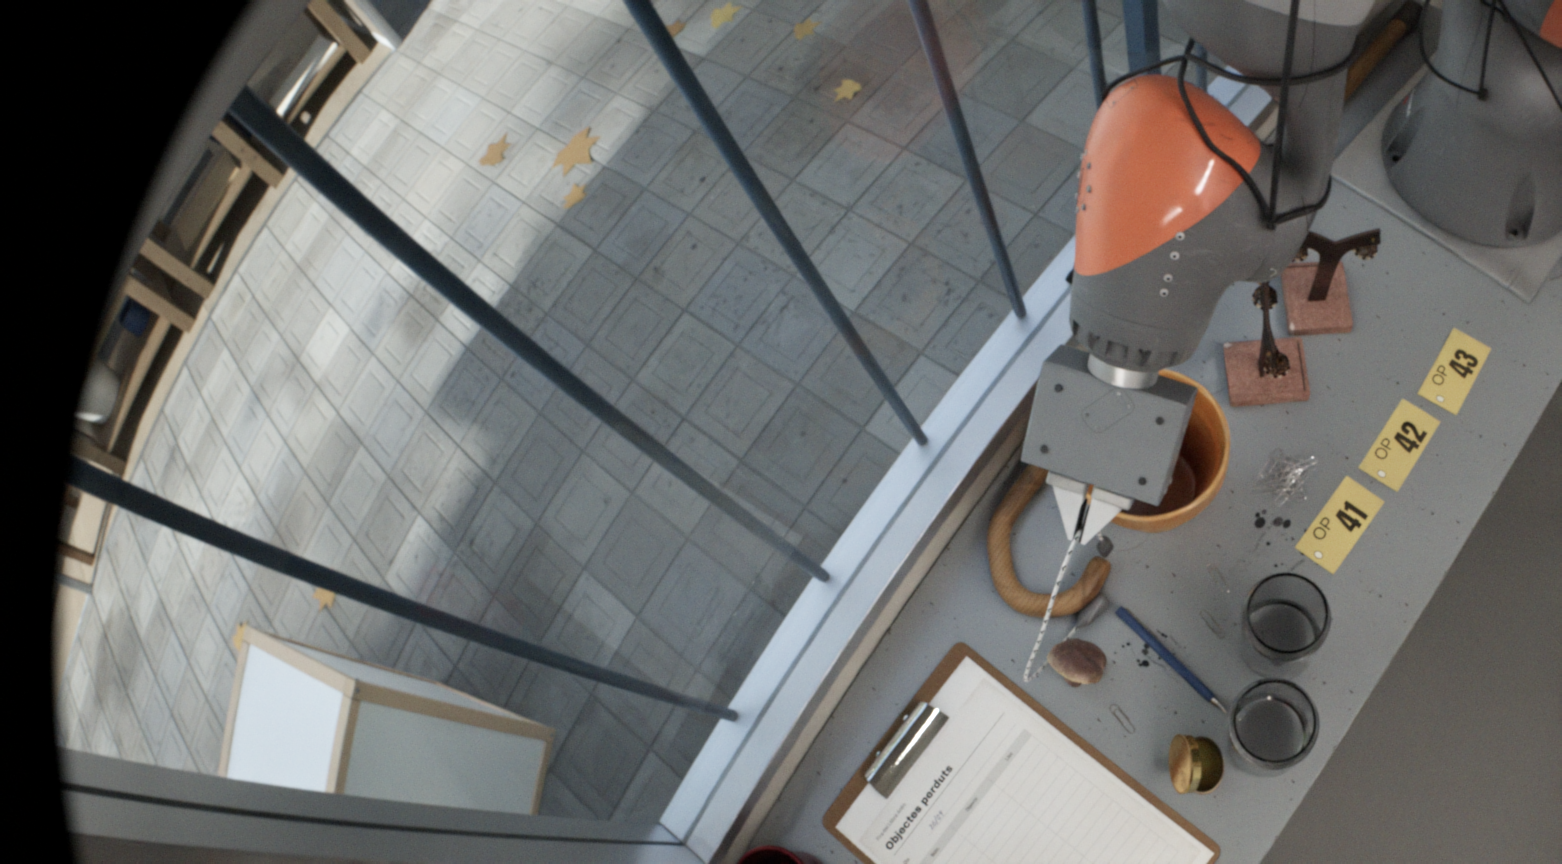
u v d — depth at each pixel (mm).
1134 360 734
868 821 990
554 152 2279
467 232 2242
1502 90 900
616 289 2191
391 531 2087
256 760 1292
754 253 2202
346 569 2070
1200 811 998
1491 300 1091
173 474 2136
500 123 2315
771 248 2199
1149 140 628
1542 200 1032
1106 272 693
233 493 2117
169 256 1952
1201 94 642
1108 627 1027
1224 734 1010
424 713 1528
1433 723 2012
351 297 2219
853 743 1007
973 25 2318
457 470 2112
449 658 2035
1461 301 1090
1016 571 1037
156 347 2089
